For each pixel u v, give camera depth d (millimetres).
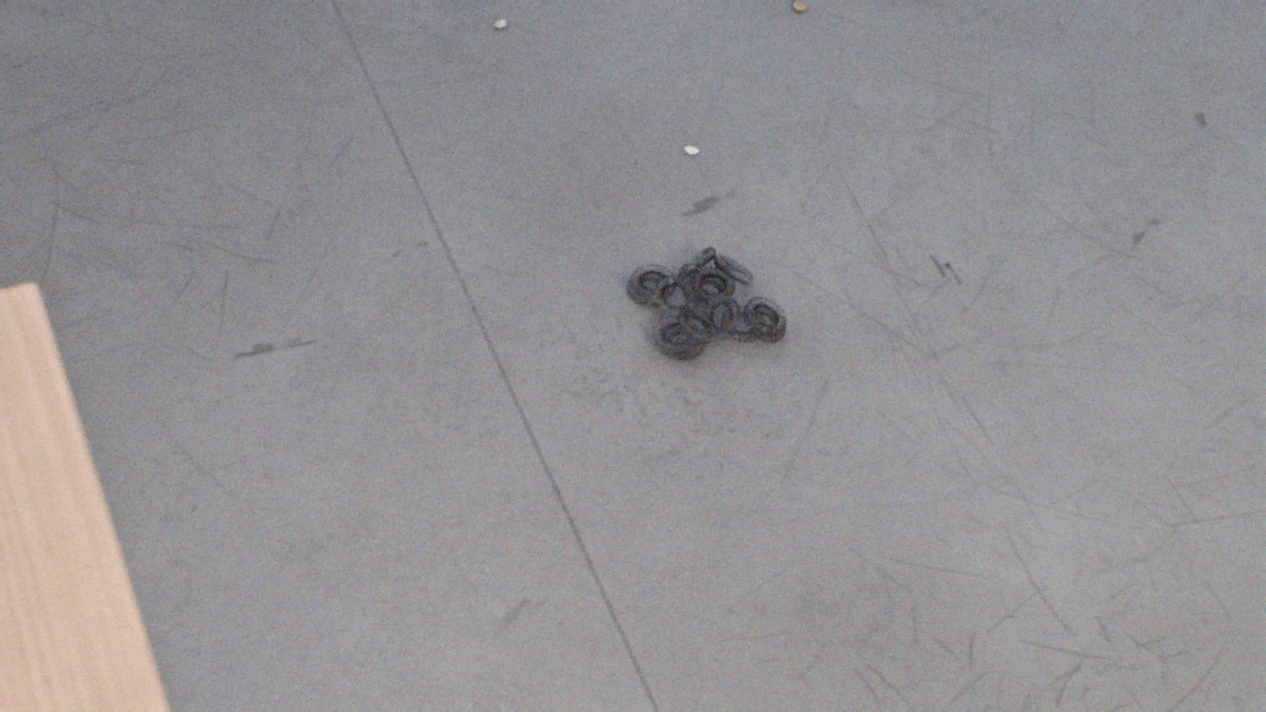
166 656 1966
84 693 866
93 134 2345
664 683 1959
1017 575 2036
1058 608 2016
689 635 1990
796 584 2025
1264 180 2340
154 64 2409
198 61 2414
